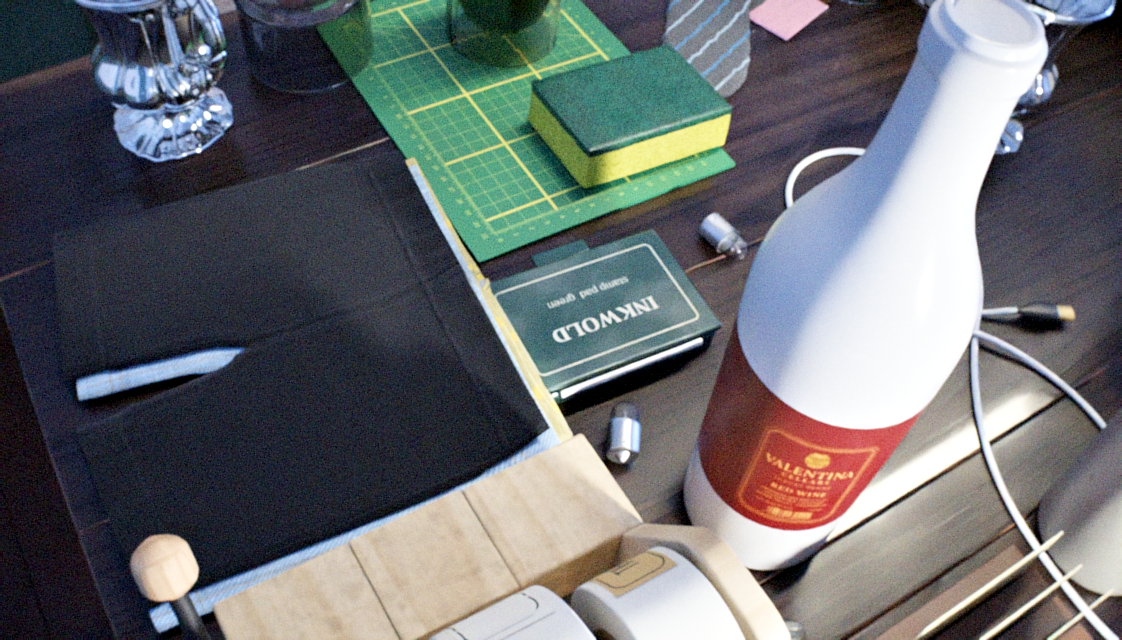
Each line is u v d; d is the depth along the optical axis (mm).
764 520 438
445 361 518
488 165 619
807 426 376
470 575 413
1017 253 617
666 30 712
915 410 371
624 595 359
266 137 623
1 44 1674
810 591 476
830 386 354
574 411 525
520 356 513
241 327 524
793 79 696
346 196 582
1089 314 593
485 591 410
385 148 625
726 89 678
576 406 527
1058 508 484
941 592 480
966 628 446
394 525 423
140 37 536
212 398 498
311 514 466
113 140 613
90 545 459
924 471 520
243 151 615
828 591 477
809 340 347
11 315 531
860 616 470
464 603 406
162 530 455
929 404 545
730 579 364
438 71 666
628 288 551
